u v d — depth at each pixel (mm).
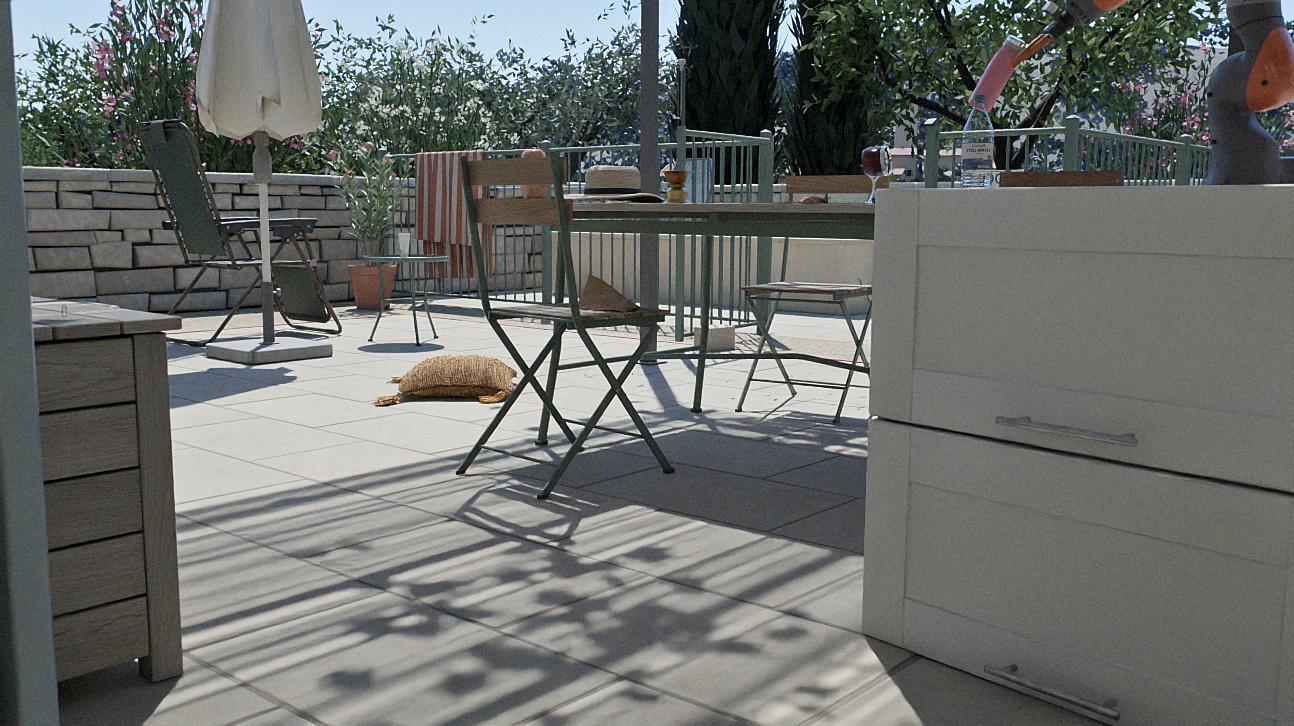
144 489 1717
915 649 1888
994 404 1733
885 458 1904
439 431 3742
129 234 7487
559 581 2250
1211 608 1510
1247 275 1440
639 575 2291
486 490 2966
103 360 1657
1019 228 1676
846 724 1638
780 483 3070
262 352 5289
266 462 3275
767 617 2061
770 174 6450
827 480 3095
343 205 8684
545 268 7768
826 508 2811
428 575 2284
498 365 4507
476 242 3107
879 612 1941
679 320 5810
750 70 14071
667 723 1634
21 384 760
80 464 1646
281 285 6646
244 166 9608
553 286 9694
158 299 7671
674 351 3913
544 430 3525
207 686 1752
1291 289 1402
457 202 8302
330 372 5043
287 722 1630
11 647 775
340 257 8712
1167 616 1557
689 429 3805
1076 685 1665
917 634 1882
